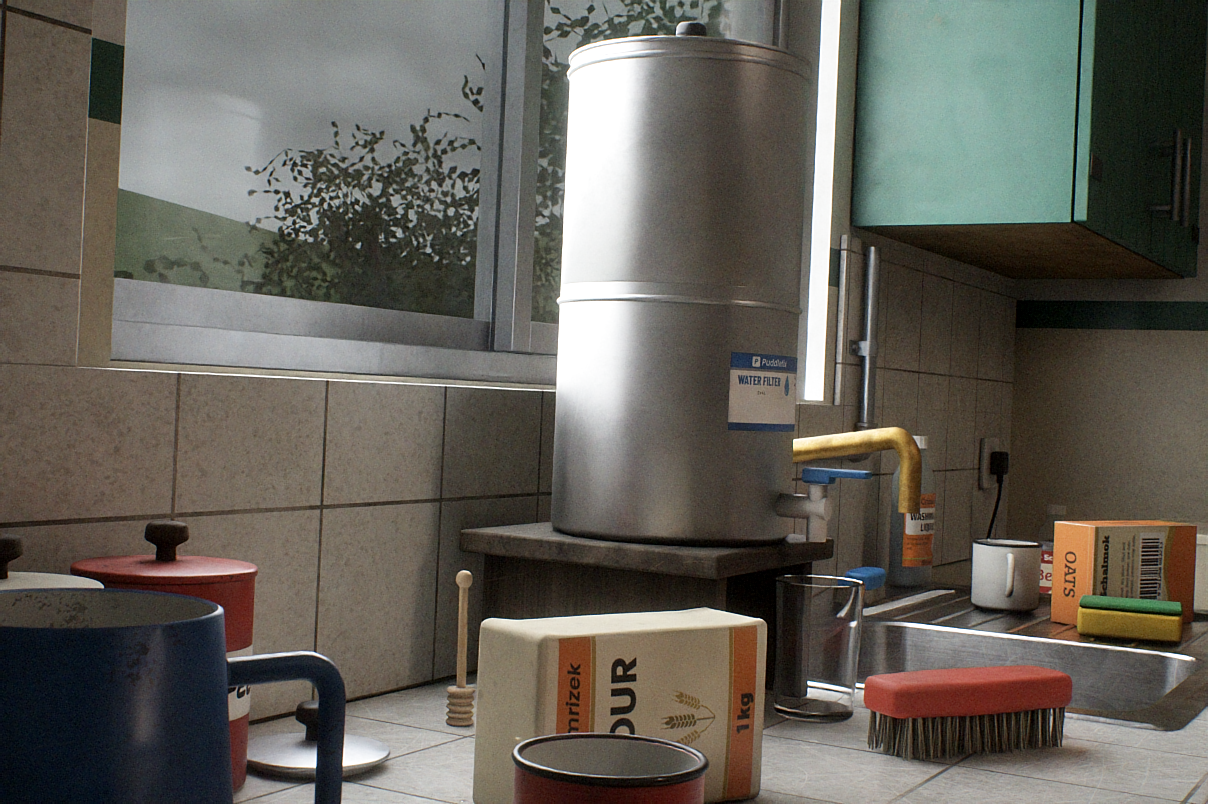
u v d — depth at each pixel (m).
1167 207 2.219
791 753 1.078
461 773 0.980
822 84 2.039
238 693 0.902
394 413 1.228
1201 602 2.131
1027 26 1.971
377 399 1.209
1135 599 1.772
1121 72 2.064
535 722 0.847
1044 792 0.998
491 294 1.553
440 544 1.288
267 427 1.102
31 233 0.920
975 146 2.001
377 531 1.215
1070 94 1.942
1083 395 2.742
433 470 1.275
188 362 1.143
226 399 1.066
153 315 1.165
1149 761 1.104
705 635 0.914
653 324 1.186
